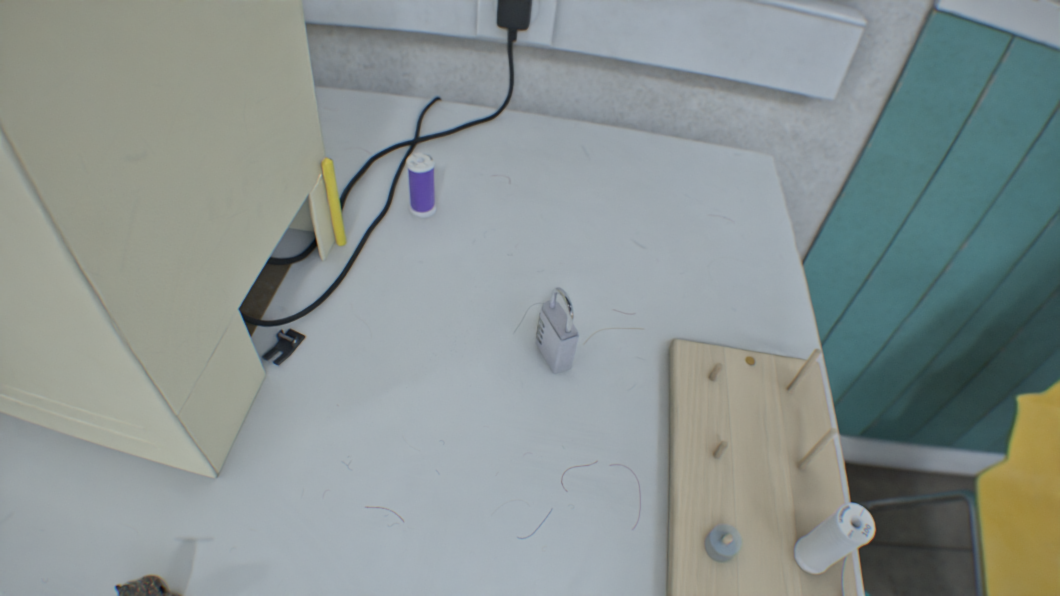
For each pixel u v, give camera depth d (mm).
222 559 326
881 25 587
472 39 687
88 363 275
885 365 978
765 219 588
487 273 505
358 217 541
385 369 432
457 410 414
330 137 625
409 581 331
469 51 699
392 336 453
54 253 210
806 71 607
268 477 366
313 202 454
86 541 320
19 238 207
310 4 637
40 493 335
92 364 275
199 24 268
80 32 194
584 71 696
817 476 380
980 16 540
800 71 608
